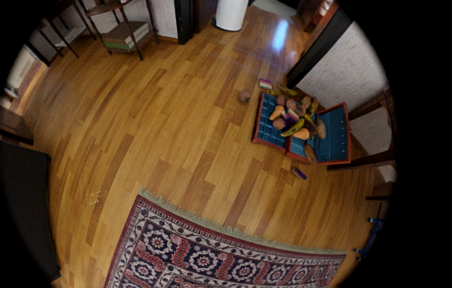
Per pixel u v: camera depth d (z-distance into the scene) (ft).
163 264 1.967
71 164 2.346
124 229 2.101
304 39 3.461
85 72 2.900
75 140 2.465
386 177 1.904
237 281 1.871
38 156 1.834
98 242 2.008
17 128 1.825
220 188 2.319
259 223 2.178
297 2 3.738
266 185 2.329
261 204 2.256
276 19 3.677
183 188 2.313
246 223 2.183
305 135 2.128
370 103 1.209
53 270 1.223
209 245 2.078
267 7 3.941
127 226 2.117
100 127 2.530
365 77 1.042
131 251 2.002
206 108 2.622
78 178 2.288
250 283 1.843
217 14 2.824
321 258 1.847
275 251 2.012
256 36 3.216
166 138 2.491
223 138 2.502
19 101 2.872
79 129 2.521
